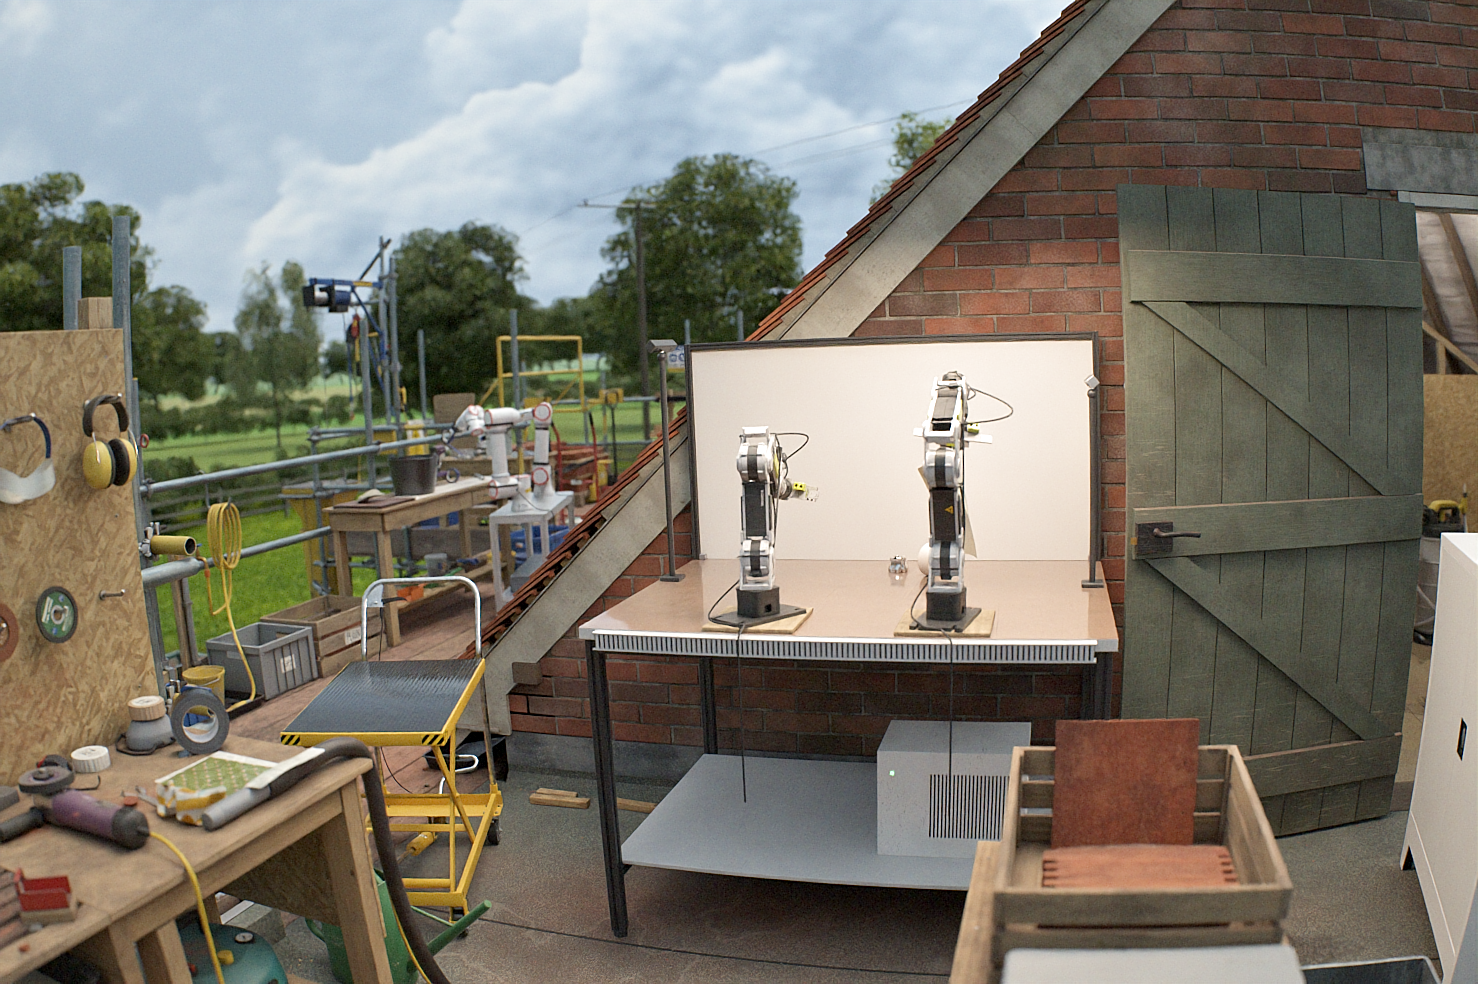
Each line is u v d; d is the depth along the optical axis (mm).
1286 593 2873
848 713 3523
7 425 1715
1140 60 2996
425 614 6759
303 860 2024
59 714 1826
